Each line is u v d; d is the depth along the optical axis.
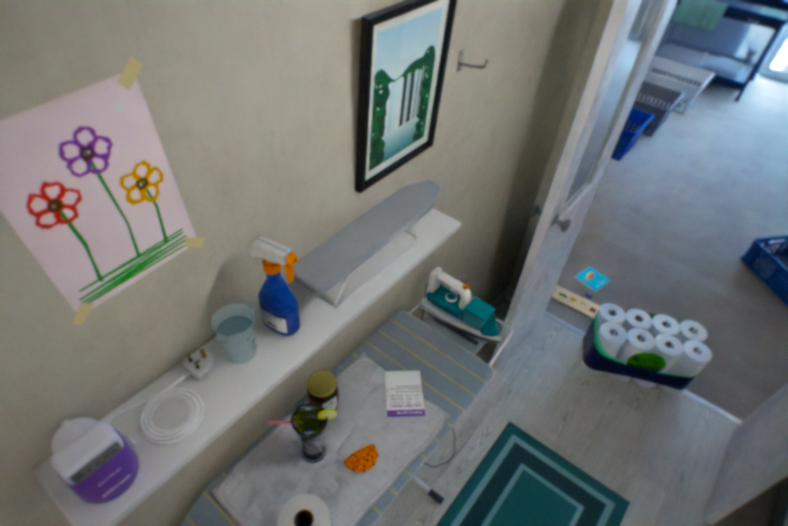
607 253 3.191
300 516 1.110
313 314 1.054
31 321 0.680
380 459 1.279
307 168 0.972
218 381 0.932
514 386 2.474
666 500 2.117
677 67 4.697
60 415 0.798
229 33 0.700
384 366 1.477
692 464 2.233
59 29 0.540
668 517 2.068
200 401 0.895
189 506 1.256
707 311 2.881
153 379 0.925
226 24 0.690
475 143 1.528
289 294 0.948
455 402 1.404
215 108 0.743
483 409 2.378
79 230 0.669
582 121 1.477
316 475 1.243
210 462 1.230
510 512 2.048
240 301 1.012
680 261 3.168
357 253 1.051
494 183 1.831
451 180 1.524
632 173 3.843
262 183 0.896
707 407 2.439
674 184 3.765
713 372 2.586
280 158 0.901
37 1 0.514
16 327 0.668
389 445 1.306
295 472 1.246
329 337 1.022
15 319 0.661
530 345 2.655
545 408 2.397
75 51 0.563
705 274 3.095
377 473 1.253
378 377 1.448
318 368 1.443
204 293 0.919
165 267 0.817
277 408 1.367
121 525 1.071
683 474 2.199
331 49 0.867
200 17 0.656
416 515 2.030
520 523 2.020
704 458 2.255
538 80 1.676
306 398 1.392
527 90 1.644
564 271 3.058
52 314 0.700
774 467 1.719
